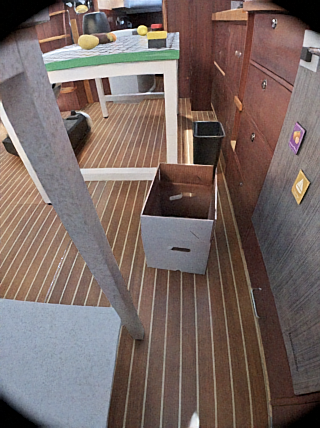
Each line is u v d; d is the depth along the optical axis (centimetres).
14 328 54.0
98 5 196.2
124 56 67.5
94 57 67.8
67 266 94.5
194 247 75.9
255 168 70.5
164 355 68.4
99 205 122.3
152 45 70.4
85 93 252.0
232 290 83.3
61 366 47.6
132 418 55.8
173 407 57.7
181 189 98.4
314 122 34.8
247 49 75.4
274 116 54.3
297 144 40.5
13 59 12.7
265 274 61.1
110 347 50.8
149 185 133.2
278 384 46.8
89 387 44.5
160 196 104.0
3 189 139.6
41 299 83.6
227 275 88.0
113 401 59.2
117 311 50.4
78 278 90.1
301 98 38.3
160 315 78.0
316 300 34.2
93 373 46.6
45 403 41.5
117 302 46.1
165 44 70.0
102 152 165.9
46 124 17.8
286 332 43.9
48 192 23.3
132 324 57.8
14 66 13.0
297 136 40.3
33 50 14.8
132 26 416.4
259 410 55.0
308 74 34.8
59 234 108.1
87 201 27.0
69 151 22.2
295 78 41.9
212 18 154.7
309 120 36.3
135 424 54.6
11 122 17.3
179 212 109.7
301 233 40.3
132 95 199.4
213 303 80.1
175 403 58.4
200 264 83.4
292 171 43.7
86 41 85.8
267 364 54.9
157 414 56.5
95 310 57.6
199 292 83.5
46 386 44.3
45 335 52.9
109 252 35.9
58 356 49.2
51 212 120.2
